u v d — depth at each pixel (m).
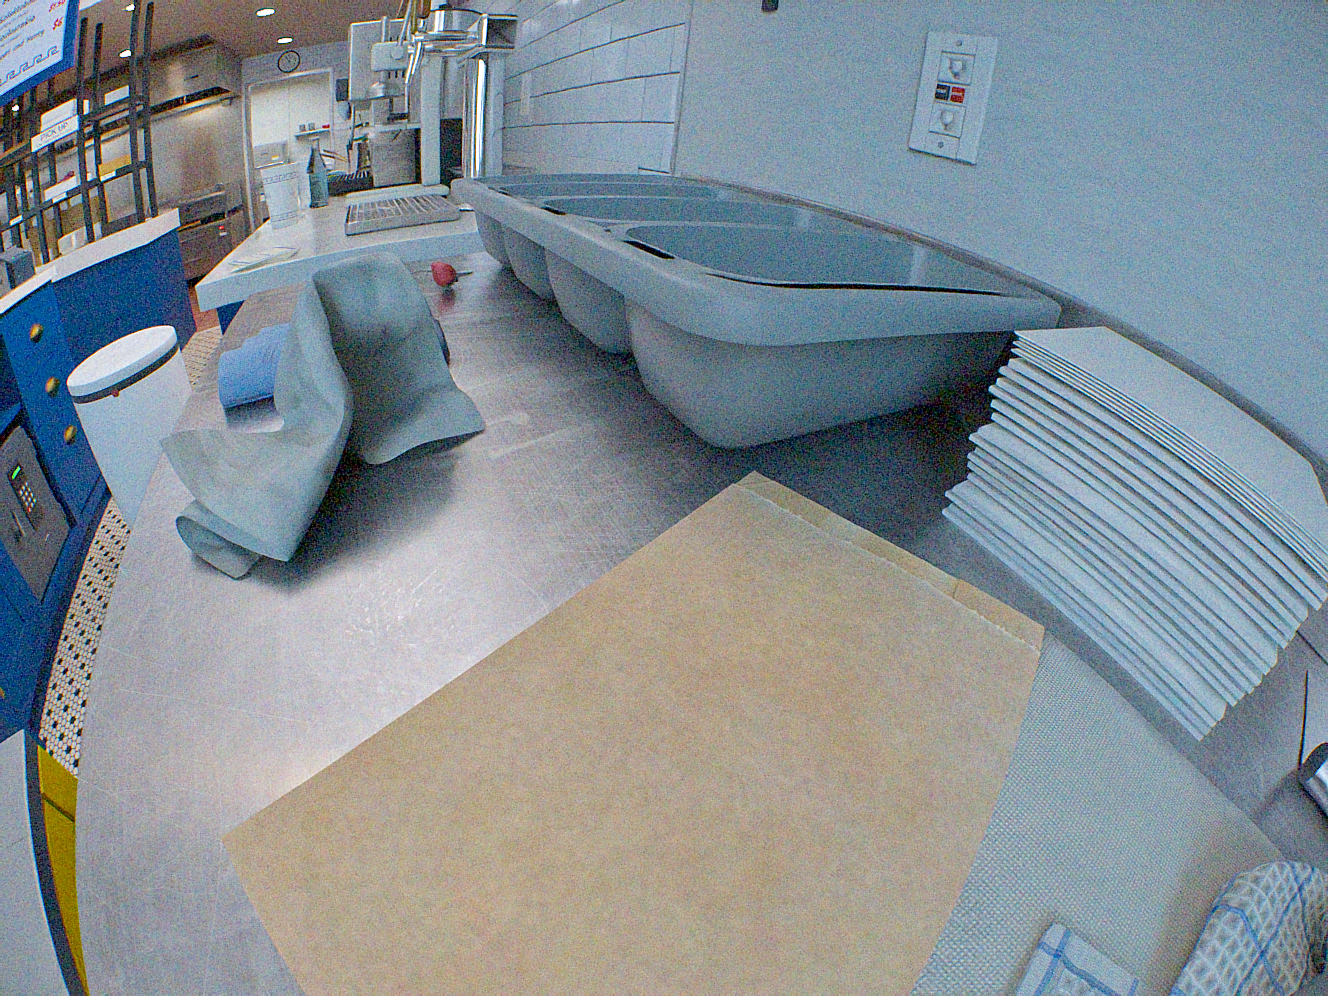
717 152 0.610
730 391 0.215
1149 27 0.173
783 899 0.103
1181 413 0.151
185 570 0.159
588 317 0.310
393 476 0.223
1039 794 0.129
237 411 0.256
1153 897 0.093
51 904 0.072
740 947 0.094
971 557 0.220
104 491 1.305
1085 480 0.179
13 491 0.708
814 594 0.185
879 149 0.418
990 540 0.223
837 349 0.220
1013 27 0.261
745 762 0.131
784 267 0.312
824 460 0.270
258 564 0.170
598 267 0.215
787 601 0.181
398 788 0.116
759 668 0.157
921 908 0.102
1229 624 0.126
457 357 0.329
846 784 0.128
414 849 0.104
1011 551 0.214
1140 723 0.147
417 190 1.015
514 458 0.243
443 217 0.766
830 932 0.097
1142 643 0.160
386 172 1.323
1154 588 0.156
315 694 0.134
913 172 0.398
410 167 1.355
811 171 0.496
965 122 0.331
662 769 0.128
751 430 0.235
